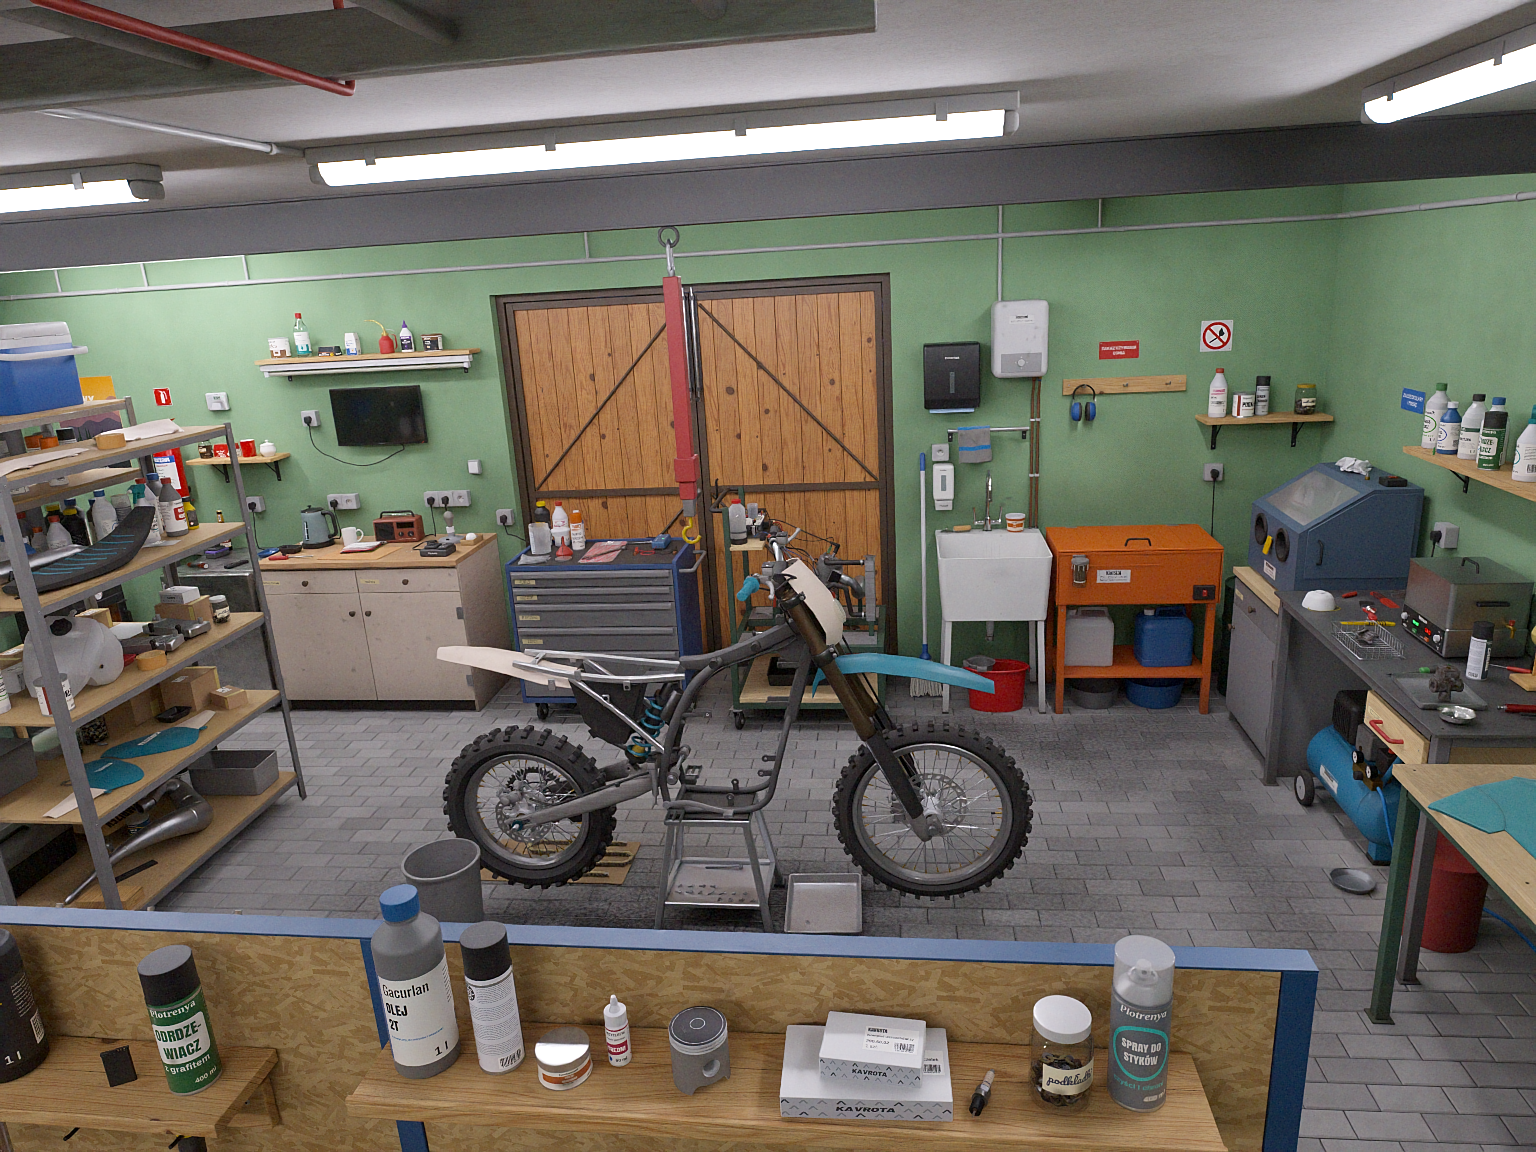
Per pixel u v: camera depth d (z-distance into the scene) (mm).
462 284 5642
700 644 5746
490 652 3661
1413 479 4319
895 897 3858
